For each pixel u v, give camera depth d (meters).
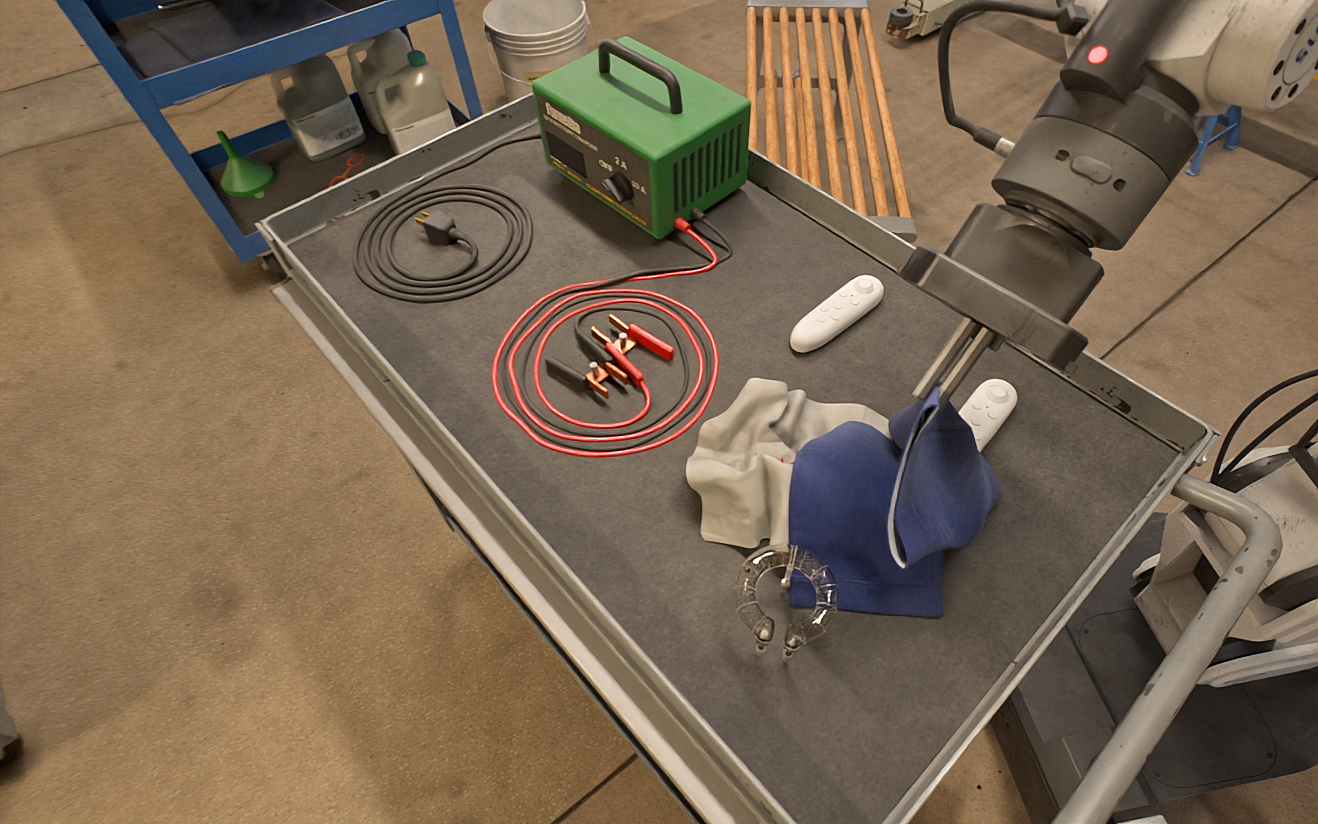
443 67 2.648
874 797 0.495
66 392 1.779
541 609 0.590
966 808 1.224
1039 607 0.572
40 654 1.402
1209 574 1.007
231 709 1.335
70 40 2.789
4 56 2.719
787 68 1.811
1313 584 0.778
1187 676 0.502
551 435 0.675
